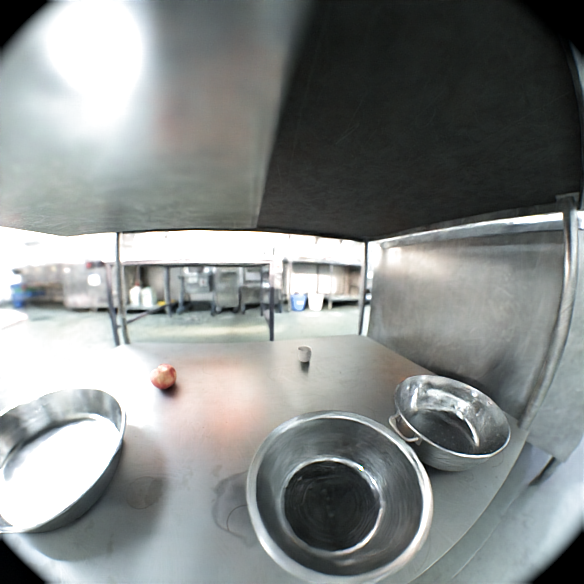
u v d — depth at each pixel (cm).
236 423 37.8
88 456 16.3
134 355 63.2
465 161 19.8
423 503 10.1
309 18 5.4
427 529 6.7
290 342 95.2
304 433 27.8
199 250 201.4
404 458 18.0
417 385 40.0
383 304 97.1
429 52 5.8
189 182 14.1
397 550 6.3
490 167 18.1
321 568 6.6
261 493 16.1
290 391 52.9
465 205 35.7
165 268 203.0
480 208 34.2
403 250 80.6
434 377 38.6
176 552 7.8
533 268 25.4
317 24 6.0
